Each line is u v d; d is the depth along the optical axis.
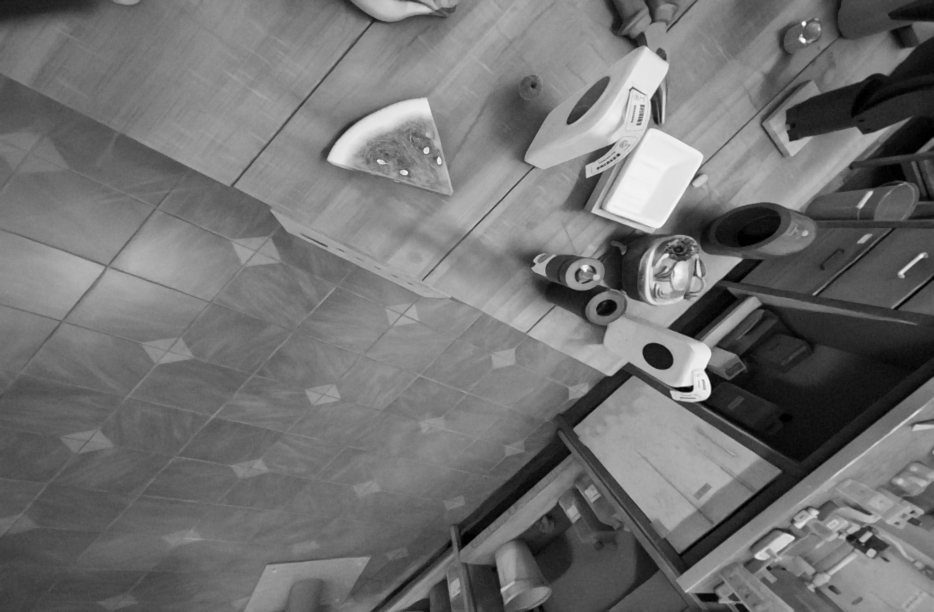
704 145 0.360
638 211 0.344
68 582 1.219
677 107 0.334
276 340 1.060
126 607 1.343
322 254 0.991
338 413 1.238
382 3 0.222
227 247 0.915
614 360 0.462
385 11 0.227
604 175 0.326
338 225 0.292
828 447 0.838
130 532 1.204
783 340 1.396
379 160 0.262
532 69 0.283
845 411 1.243
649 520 1.013
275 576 1.488
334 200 0.283
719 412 1.554
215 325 0.991
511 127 0.298
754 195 0.409
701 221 0.403
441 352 1.252
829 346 1.384
